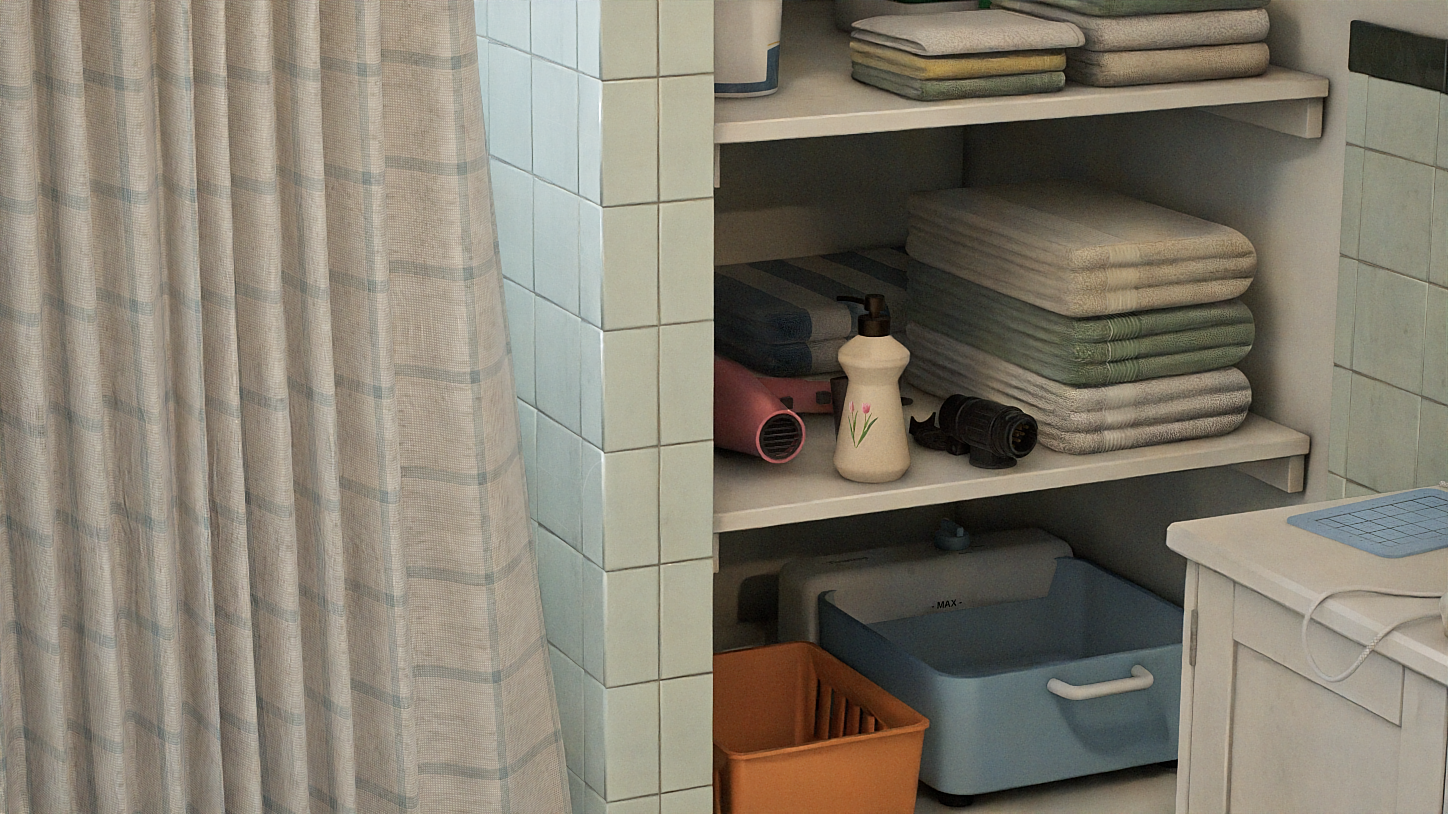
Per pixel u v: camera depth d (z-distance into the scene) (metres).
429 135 2.620
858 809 3.040
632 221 2.716
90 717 2.584
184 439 2.579
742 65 2.891
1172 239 3.046
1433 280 2.924
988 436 2.986
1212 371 3.105
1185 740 2.731
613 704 2.820
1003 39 2.893
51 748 2.555
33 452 2.500
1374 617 2.453
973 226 3.155
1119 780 3.253
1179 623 3.319
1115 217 3.147
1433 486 2.810
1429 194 2.916
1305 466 3.154
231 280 2.532
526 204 2.867
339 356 2.644
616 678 2.815
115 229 2.524
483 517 2.696
